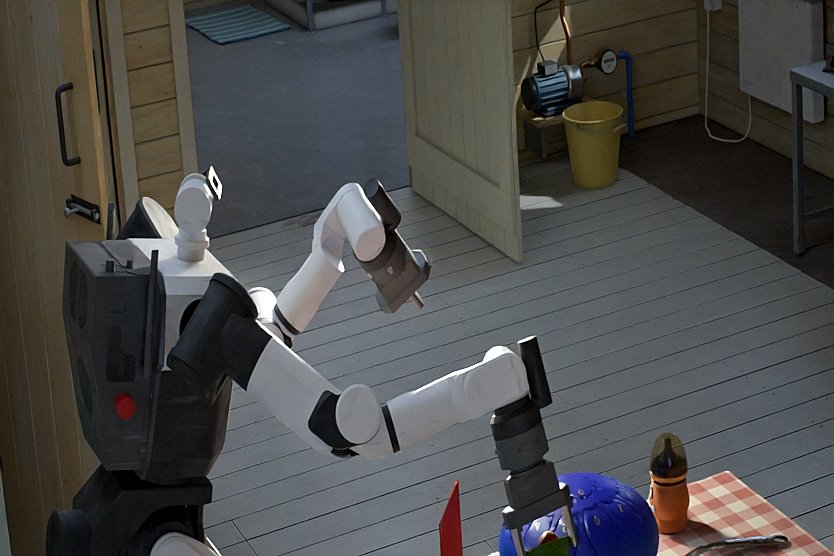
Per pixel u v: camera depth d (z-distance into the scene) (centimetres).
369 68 994.9
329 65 1006.4
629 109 859.1
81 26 472.9
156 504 352.7
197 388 330.5
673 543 377.3
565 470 596.2
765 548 372.4
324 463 615.1
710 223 765.0
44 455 538.6
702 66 874.9
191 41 1073.1
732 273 719.0
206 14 1117.3
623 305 702.4
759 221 762.1
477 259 754.2
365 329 704.8
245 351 328.8
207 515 591.9
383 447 328.4
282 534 577.4
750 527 379.9
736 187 797.3
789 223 757.4
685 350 664.3
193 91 987.9
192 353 327.5
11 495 561.2
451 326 700.0
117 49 759.0
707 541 376.8
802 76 704.3
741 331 673.6
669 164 829.1
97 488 355.1
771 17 800.2
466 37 754.5
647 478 586.9
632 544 351.9
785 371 642.6
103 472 357.3
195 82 1001.8
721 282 712.6
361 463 612.7
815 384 632.0
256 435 637.0
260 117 938.8
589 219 780.8
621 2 854.2
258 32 1072.0
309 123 923.3
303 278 378.8
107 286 336.5
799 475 579.8
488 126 749.1
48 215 506.9
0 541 479.9
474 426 628.2
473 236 776.0
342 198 378.4
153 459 346.7
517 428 328.9
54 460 534.3
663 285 715.0
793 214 724.6
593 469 595.1
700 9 868.8
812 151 804.7
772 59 804.4
